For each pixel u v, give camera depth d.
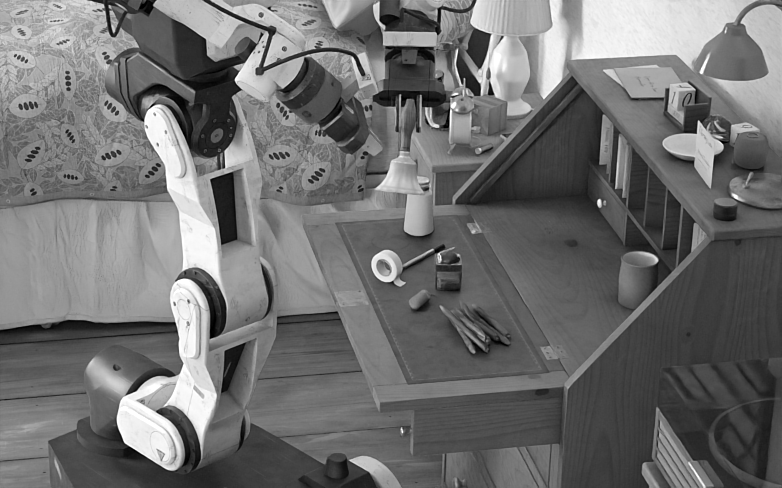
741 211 3.268
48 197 4.878
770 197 3.286
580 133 3.963
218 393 3.910
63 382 4.832
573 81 3.913
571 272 3.694
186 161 3.722
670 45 4.087
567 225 3.887
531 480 3.538
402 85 3.418
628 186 3.759
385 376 3.312
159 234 4.996
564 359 3.382
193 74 3.643
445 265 3.585
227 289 3.805
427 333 3.455
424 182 3.782
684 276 3.232
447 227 3.862
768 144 3.430
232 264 3.809
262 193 4.997
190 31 3.576
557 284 3.646
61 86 4.771
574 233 3.853
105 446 4.195
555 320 3.514
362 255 3.737
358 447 4.590
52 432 4.615
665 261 3.578
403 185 3.376
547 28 4.702
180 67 3.627
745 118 3.714
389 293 3.594
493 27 4.669
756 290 3.273
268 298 3.875
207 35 3.184
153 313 5.079
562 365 3.363
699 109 3.576
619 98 3.732
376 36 5.141
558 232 3.856
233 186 3.837
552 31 4.910
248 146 3.814
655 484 2.991
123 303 5.052
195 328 3.814
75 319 5.049
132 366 4.170
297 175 4.960
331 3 4.976
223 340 3.887
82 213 4.952
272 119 4.897
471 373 3.328
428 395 3.257
